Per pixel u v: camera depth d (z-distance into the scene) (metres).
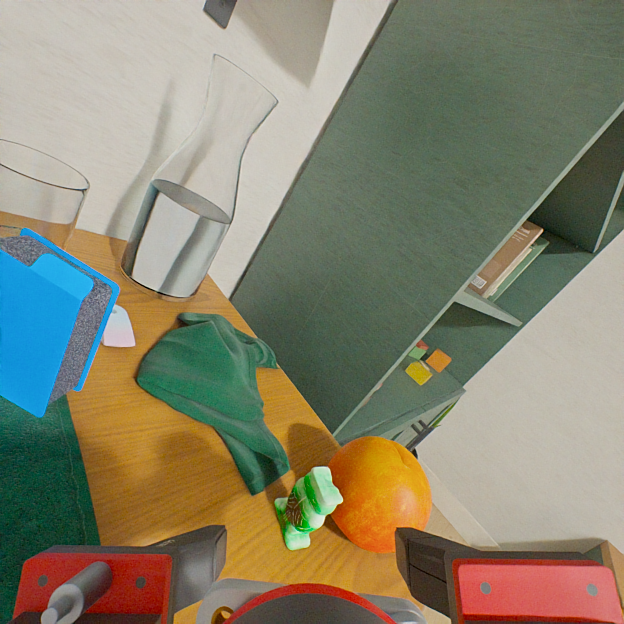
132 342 0.288
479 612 0.088
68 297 0.164
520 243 0.903
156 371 0.269
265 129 0.489
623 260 1.353
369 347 0.461
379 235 0.461
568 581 0.089
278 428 0.313
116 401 0.241
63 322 0.169
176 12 0.347
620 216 1.009
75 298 0.163
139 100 0.377
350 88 0.507
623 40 0.309
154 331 0.330
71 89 0.338
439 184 0.412
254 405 0.302
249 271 0.636
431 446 1.799
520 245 0.903
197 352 0.296
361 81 0.495
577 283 1.442
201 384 0.276
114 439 0.217
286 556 0.217
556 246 1.105
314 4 0.419
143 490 0.201
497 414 1.608
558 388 1.464
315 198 0.540
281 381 0.381
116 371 0.264
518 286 1.168
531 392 1.526
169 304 0.384
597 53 0.321
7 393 0.194
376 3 0.464
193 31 0.365
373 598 0.077
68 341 0.174
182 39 0.364
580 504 1.395
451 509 1.704
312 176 0.547
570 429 1.430
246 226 0.587
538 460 1.495
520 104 0.360
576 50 0.332
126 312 0.309
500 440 1.594
